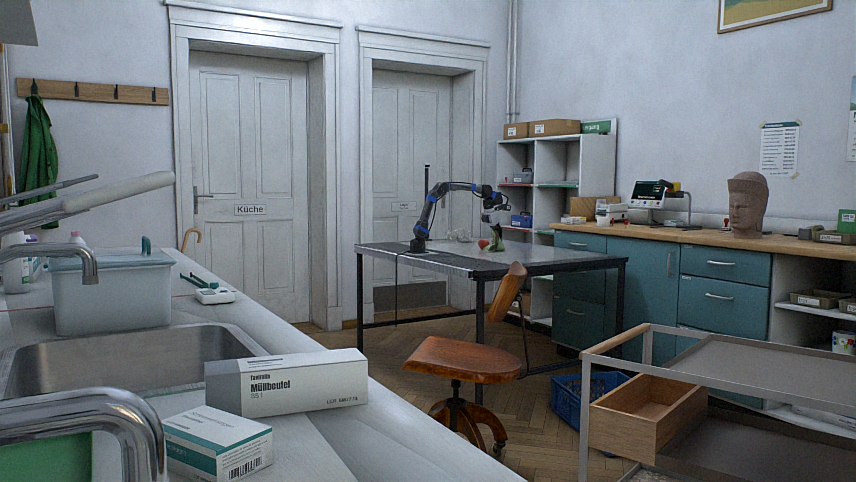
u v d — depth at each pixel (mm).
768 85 3472
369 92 4801
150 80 4044
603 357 1898
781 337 2934
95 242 3973
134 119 4019
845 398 1612
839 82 3156
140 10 3977
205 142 4604
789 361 1936
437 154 5594
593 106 4619
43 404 282
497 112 5440
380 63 4961
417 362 2353
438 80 5525
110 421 294
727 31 3653
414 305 5619
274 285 4959
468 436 2422
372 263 4953
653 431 1825
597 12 4541
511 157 5167
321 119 4698
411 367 2361
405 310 5583
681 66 3951
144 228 4110
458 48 5156
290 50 4481
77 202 274
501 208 3721
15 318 1289
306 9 4511
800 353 2015
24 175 3632
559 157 4799
